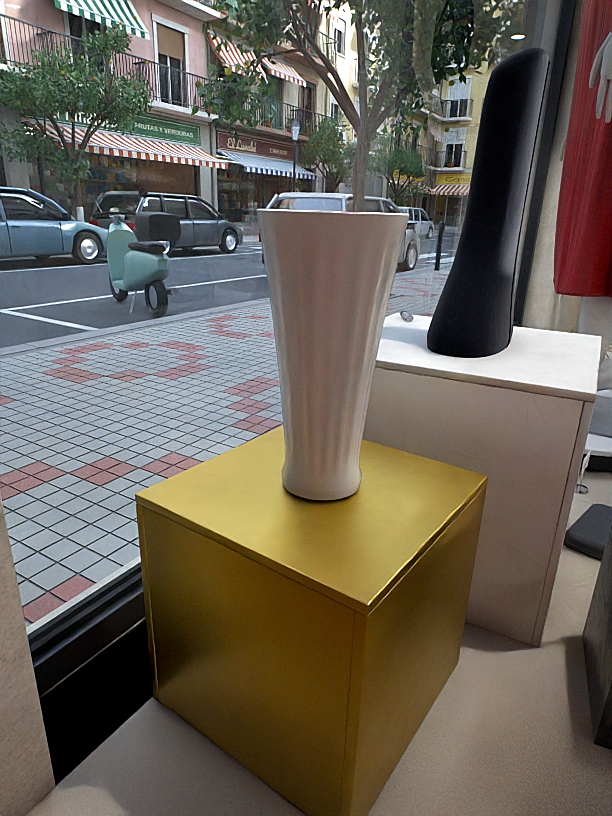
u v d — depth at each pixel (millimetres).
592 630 774
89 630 754
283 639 521
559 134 2709
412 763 636
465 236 830
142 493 607
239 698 593
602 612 733
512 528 776
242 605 545
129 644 794
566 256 1401
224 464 681
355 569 490
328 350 529
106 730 663
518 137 764
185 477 646
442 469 687
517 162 776
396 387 794
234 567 536
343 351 532
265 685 558
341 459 588
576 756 650
